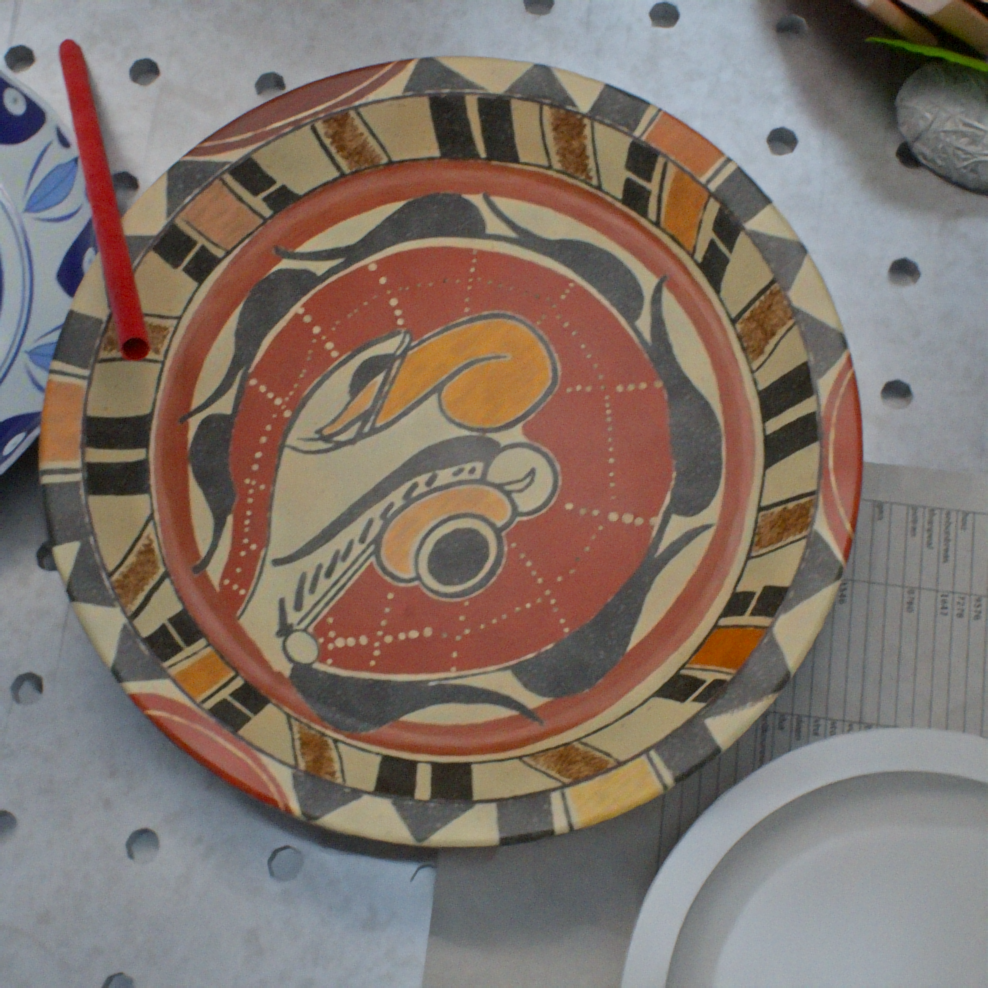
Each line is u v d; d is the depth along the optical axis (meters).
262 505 0.635
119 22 0.734
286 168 0.659
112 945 0.634
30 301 0.686
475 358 0.649
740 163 0.715
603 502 0.634
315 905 0.638
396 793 0.589
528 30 0.732
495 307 0.655
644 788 0.585
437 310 0.655
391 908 0.637
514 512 0.633
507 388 0.646
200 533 0.632
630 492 0.635
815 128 0.719
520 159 0.668
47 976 0.632
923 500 0.677
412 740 0.611
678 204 0.653
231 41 0.731
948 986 0.616
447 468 0.638
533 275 0.658
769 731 0.653
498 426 0.642
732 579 0.625
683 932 0.611
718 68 0.727
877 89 0.724
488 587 0.626
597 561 0.628
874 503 0.676
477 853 0.642
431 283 0.657
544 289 0.656
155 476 0.638
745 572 0.624
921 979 0.617
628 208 0.663
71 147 0.681
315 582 0.627
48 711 0.657
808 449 0.623
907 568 0.670
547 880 0.639
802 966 0.618
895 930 0.621
